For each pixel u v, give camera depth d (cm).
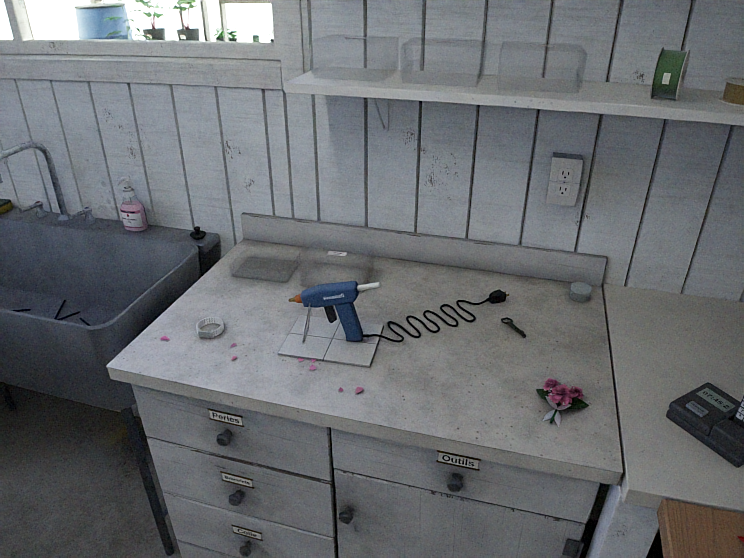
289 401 109.0
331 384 113.2
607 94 112.9
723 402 101.8
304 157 154.3
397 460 111.2
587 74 124.6
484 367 117.6
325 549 133.1
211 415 120.6
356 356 120.0
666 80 104.5
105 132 168.7
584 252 144.8
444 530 117.6
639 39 118.3
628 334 127.2
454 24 127.4
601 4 117.2
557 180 133.1
